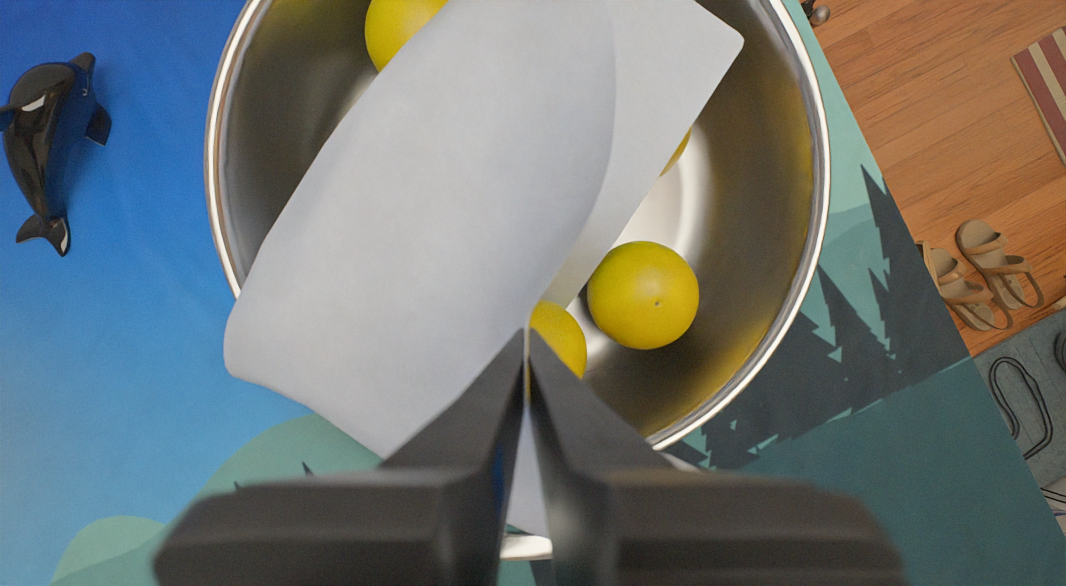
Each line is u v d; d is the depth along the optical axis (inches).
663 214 12.32
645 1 9.74
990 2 47.49
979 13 47.43
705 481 1.99
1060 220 48.05
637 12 9.79
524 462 7.76
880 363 12.85
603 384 11.65
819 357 12.73
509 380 3.79
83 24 11.52
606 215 9.61
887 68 46.86
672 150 9.66
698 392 9.89
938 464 12.96
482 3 7.54
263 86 9.61
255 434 11.81
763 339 9.64
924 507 12.94
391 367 7.74
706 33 9.88
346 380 7.51
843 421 12.79
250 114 9.47
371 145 7.73
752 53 10.35
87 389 11.56
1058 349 47.35
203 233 11.71
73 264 11.52
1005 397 47.60
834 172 12.74
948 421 12.97
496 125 7.61
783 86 10.02
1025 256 47.85
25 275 11.46
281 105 10.23
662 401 10.31
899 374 12.88
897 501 12.89
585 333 12.21
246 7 8.83
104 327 11.57
